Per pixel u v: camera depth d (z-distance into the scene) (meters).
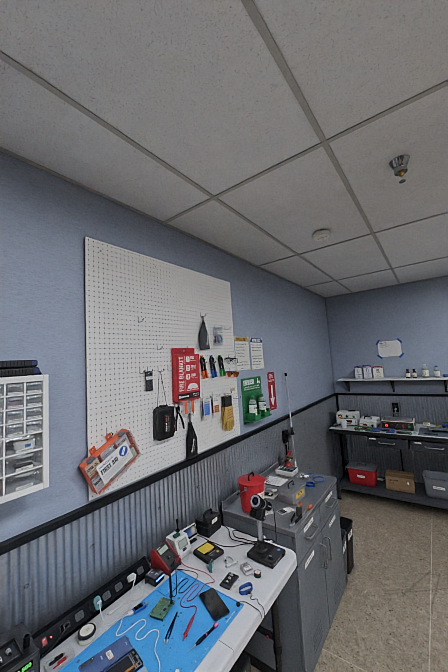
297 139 1.196
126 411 1.446
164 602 1.160
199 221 1.845
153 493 1.515
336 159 1.327
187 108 1.016
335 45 0.834
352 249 2.515
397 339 3.918
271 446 2.589
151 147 1.190
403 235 2.271
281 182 1.486
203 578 1.297
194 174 1.380
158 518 1.523
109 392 1.383
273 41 0.809
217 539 1.581
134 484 1.436
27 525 1.070
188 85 0.931
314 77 0.929
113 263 1.485
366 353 4.146
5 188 1.142
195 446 1.759
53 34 0.759
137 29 0.763
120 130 1.092
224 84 0.935
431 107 1.071
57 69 0.851
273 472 2.426
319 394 3.832
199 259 2.097
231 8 0.729
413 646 1.756
